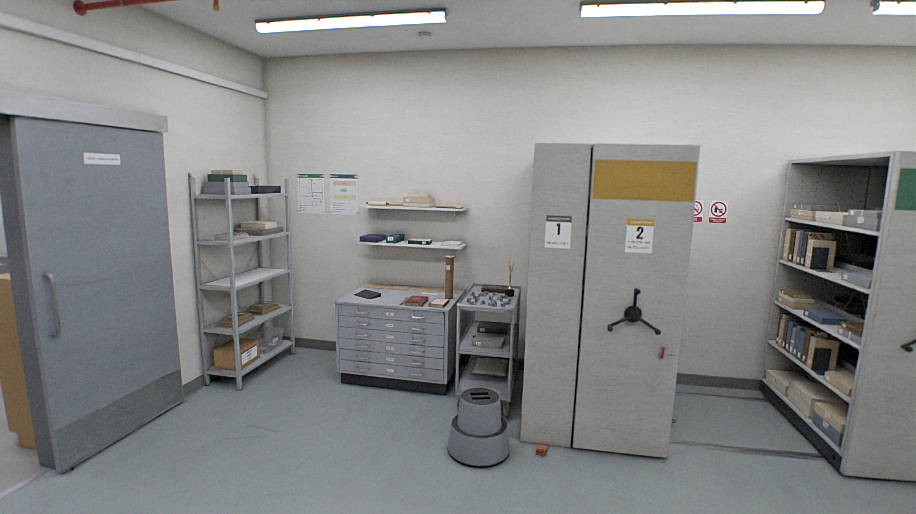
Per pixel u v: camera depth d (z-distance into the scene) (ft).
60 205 8.587
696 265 13.323
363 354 13.070
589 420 10.137
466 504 8.499
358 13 10.752
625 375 9.828
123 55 9.817
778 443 10.596
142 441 10.134
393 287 14.708
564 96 13.340
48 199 8.353
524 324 14.615
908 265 8.414
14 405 9.465
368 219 15.114
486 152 14.031
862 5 9.098
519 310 13.769
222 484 8.820
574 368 10.119
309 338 16.235
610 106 13.133
